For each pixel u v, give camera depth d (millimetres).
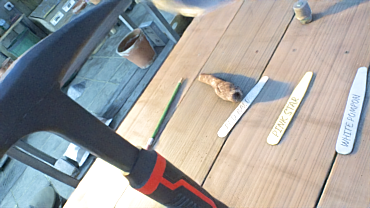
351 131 308
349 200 271
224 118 439
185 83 567
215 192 368
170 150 471
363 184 272
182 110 518
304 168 317
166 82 615
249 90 444
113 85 2771
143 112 597
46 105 182
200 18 702
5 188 2842
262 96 420
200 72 557
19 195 2550
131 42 2004
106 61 3310
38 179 2511
